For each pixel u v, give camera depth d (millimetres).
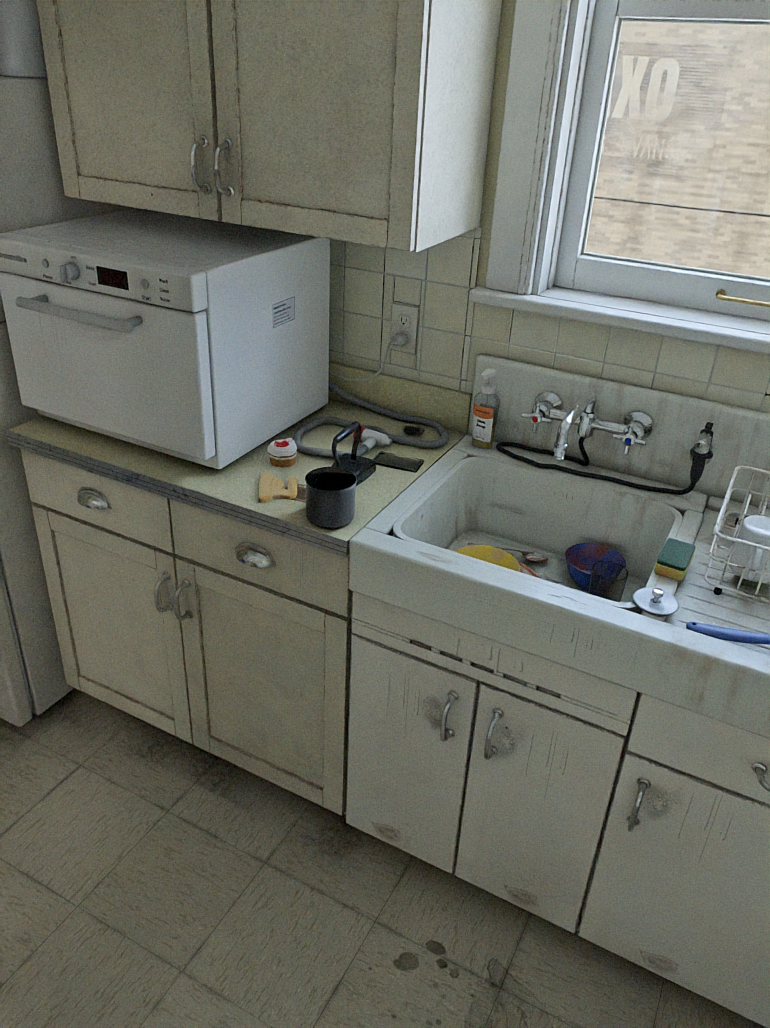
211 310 1585
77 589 2108
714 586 1444
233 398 1727
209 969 1747
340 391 2102
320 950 1793
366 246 1945
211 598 1864
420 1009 1693
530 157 1670
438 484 1756
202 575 1832
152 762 2235
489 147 1720
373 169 1503
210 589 1840
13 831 2026
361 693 1730
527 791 1619
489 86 1638
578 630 1383
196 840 2024
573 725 1492
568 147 1702
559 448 1605
